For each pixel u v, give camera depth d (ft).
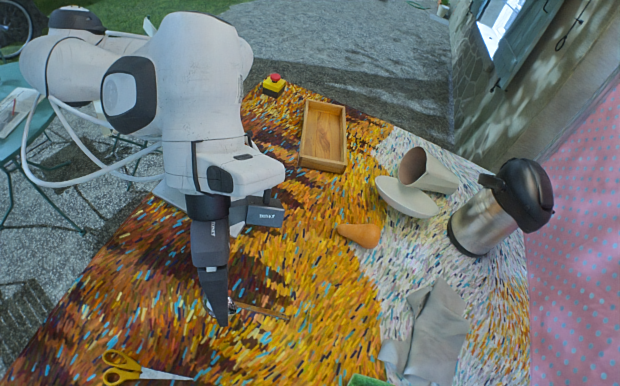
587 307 1.706
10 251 3.605
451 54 13.423
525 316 2.308
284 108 3.516
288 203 2.643
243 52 1.803
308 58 9.529
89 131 5.649
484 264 2.626
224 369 1.666
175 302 1.874
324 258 2.364
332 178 2.945
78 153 5.215
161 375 1.520
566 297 1.971
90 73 1.167
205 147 0.825
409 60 11.408
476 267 2.586
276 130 3.231
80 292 1.712
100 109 4.181
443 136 8.249
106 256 1.939
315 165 2.900
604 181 2.010
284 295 2.096
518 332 2.188
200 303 1.916
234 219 1.001
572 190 2.417
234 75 0.855
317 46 10.315
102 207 4.629
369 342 1.974
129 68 0.787
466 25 12.164
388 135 3.604
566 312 1.895
